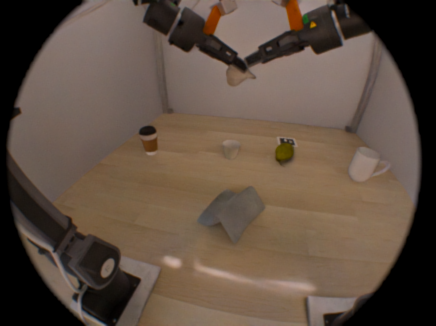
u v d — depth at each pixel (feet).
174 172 2.056
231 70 1.253
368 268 1.110
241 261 1.217
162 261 1.205
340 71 2.722
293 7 0.880
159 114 3.600
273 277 1.120
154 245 1.305
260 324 0.893
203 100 3.515
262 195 1.764
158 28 1.020
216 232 1.412
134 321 0.861
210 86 3.339
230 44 2.880
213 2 2.572
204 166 2.163
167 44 3.067
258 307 0.971
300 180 1.964
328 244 1.307
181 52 3.102
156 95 3.377
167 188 1.830
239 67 1.201
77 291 0.594
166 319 0.910
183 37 1.041
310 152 2.481
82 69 1.736
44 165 1.489
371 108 2.669
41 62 1.260
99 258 0.688
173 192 1.783
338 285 1.043
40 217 0.484
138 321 0.878
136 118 2.866
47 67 1.341
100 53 1.925
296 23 0.922
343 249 1.262
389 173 2.077
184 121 3.379
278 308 0.961
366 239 1.318
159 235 1.379
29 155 1.328
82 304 0.709
